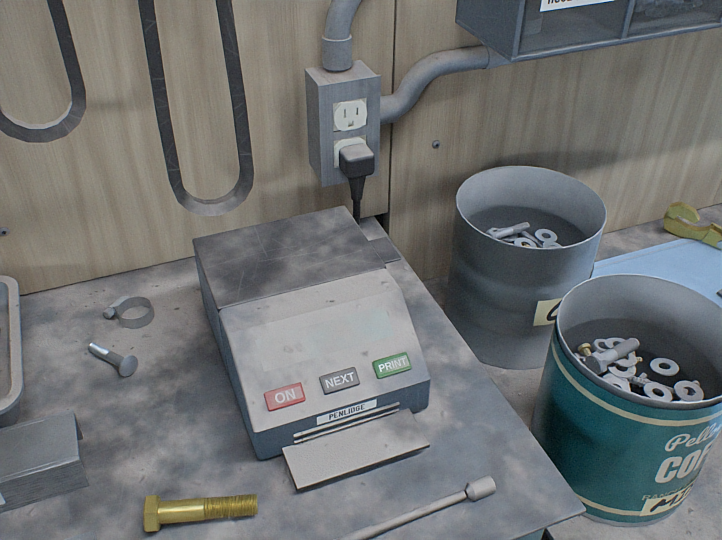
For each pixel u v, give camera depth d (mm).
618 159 924
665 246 983
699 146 968
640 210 1003
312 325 572
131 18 599
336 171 713
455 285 796
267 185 748
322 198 784
